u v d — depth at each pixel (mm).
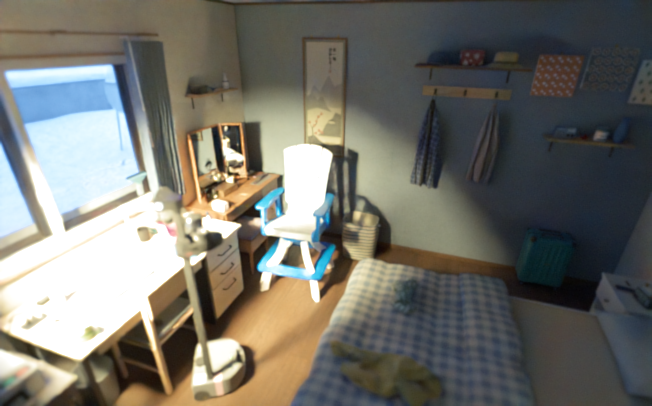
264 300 3062
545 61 2683
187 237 1737
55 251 2079
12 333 1776
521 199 3192
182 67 2817
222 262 2715
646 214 2848
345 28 3077
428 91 3052
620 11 2443
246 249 3257
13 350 1945
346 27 3071
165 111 2579
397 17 2909
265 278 3134
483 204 3326
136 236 2639
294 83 3441
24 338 1752
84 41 2051
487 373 1691
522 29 2667
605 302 2465
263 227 2921
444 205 3457
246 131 3852
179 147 2924
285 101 3552
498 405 1547
